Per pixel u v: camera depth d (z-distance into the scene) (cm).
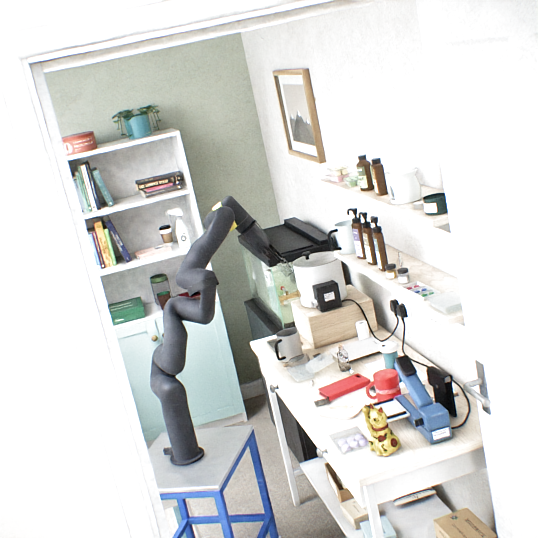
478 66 186.3
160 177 440.1
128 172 452.3
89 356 91.9
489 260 206.2
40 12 83.0
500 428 226.0
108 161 448.4
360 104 307.4
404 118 272.0
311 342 339.5
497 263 202.5
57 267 89.5
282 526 363.7
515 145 179.7
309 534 353.9
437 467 248.5
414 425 256.5
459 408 264.0
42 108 89.3
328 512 366.9
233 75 458.4
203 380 457.7
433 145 256.2
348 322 338.2
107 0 84.4
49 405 93.5
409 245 297.5
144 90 448.1
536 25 160.6
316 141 362.7
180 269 301.3
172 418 302.7
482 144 193.7
